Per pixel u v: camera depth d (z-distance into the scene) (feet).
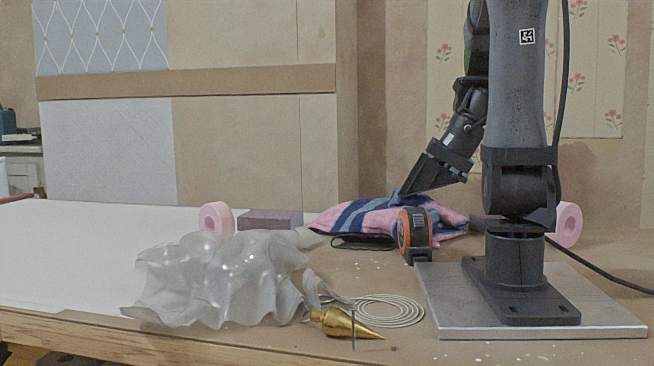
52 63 6.928
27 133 7.810
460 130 2.495
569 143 6.025
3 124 7.600
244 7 5.966
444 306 1.689
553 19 5.881
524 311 1.559
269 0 5.861
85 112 6.872
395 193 2.684
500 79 1.719
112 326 1.680
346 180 6.292
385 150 6.705
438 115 6.433
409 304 1.800
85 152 6.968
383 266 2.238
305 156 6.006
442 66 6.333
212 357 1.575
